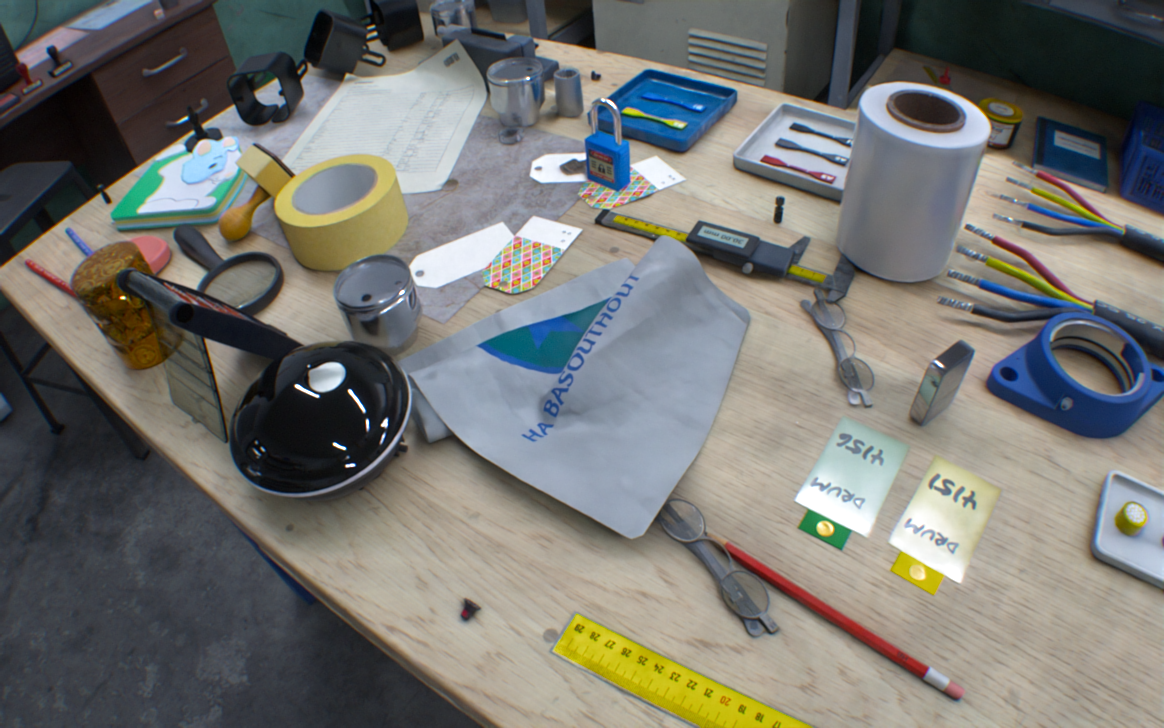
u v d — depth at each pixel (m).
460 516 0.451
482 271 0.604
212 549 1.430
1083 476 0.422
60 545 1.456
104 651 1.277
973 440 0.451
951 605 0.378
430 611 0.409
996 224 0.599
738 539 0.423
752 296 0.560
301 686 1.222
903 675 0.356
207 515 1.490
